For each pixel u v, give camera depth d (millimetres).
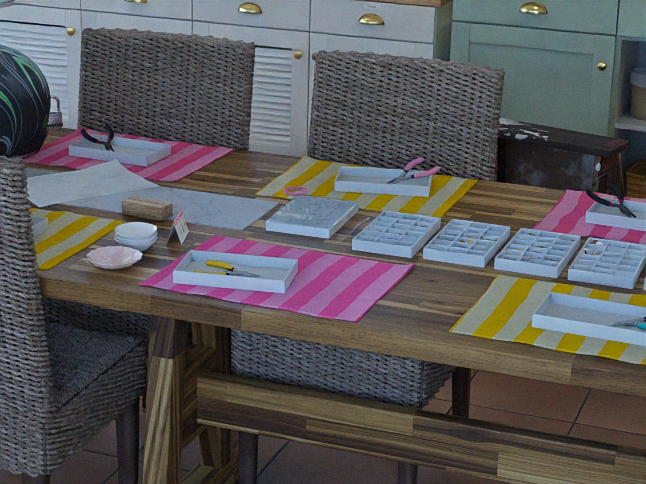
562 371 2536
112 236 3091
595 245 3054
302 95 5943
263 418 3341
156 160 3622
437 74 3588
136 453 3399
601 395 4225
